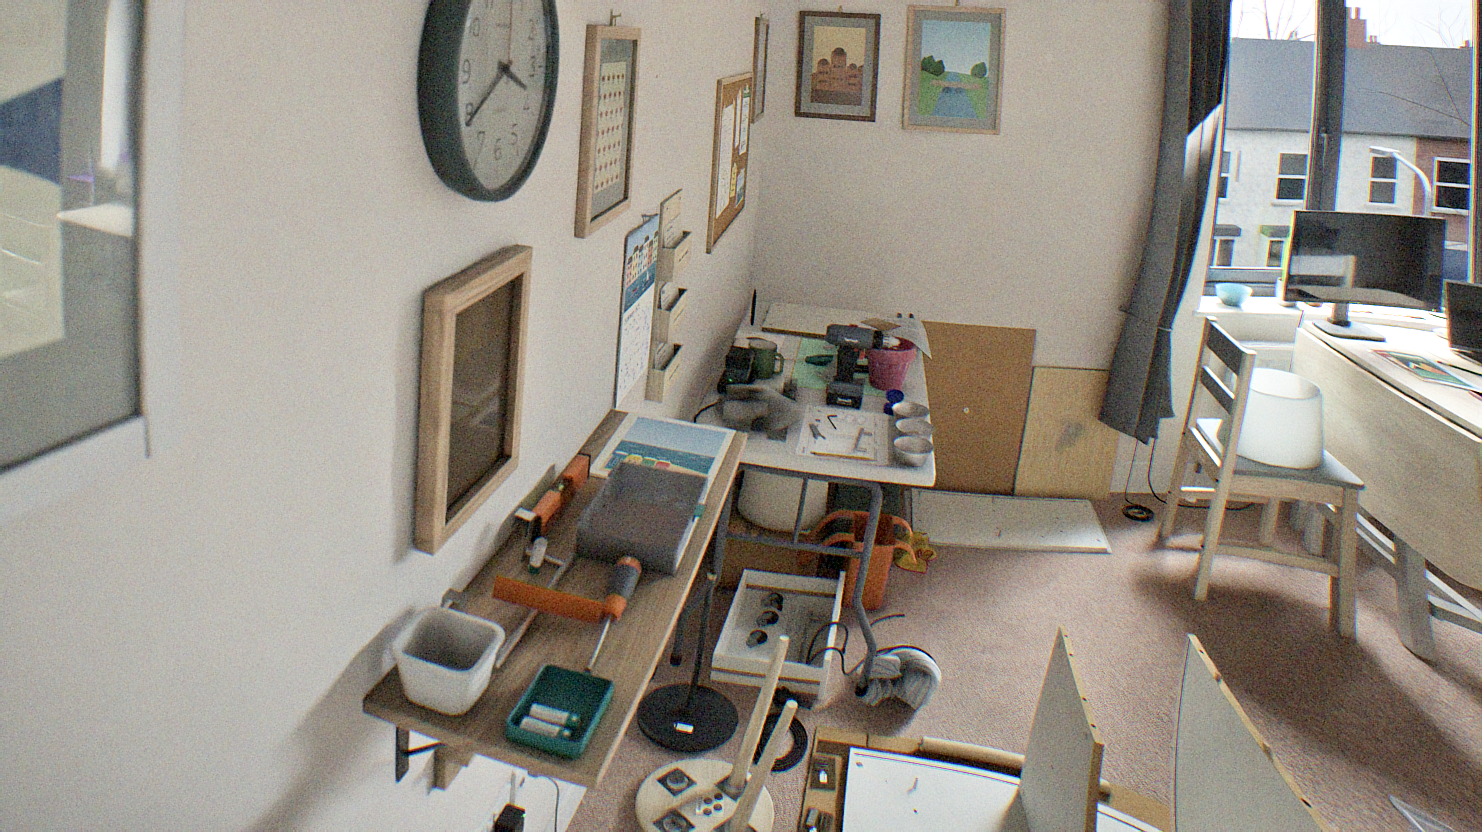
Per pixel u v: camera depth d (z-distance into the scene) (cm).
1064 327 275.0
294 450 60.8
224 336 53.9
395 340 74.8
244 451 55.5
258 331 57.2
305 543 61.8
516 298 95.0
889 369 215.3
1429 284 202.6
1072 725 116.2
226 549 53.1
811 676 175.6
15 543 37.2
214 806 48.7
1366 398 185.3
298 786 58.5
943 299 293.5
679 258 170.8
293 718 58.7
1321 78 256.0
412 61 76.2
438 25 76.4
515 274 92.5
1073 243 276.2
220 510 52.8
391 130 73.3
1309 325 223.2
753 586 223.1
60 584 39.6
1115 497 254.8
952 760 145.9
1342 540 176.2
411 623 73.3
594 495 112.9
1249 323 245.5
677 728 164.4
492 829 98.9
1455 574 159.5
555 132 110.8
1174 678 162.4
